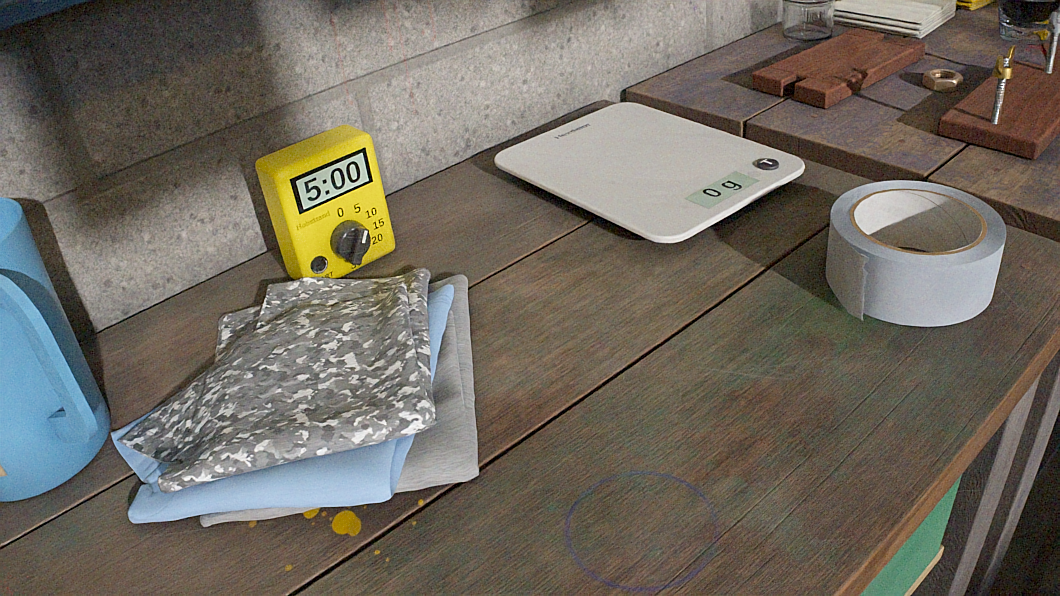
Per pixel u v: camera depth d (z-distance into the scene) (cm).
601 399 47.3
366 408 44.0
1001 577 123.3
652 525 39.3
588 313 54.5
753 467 41.5
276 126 64.6
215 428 45.3
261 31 60.9
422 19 69.7
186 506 41.7
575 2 80.1
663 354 50.0
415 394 44.2
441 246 64.2
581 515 40.4
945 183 63.5
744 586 35.7
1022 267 52.6
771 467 41.4
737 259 57.8
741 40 97.2
